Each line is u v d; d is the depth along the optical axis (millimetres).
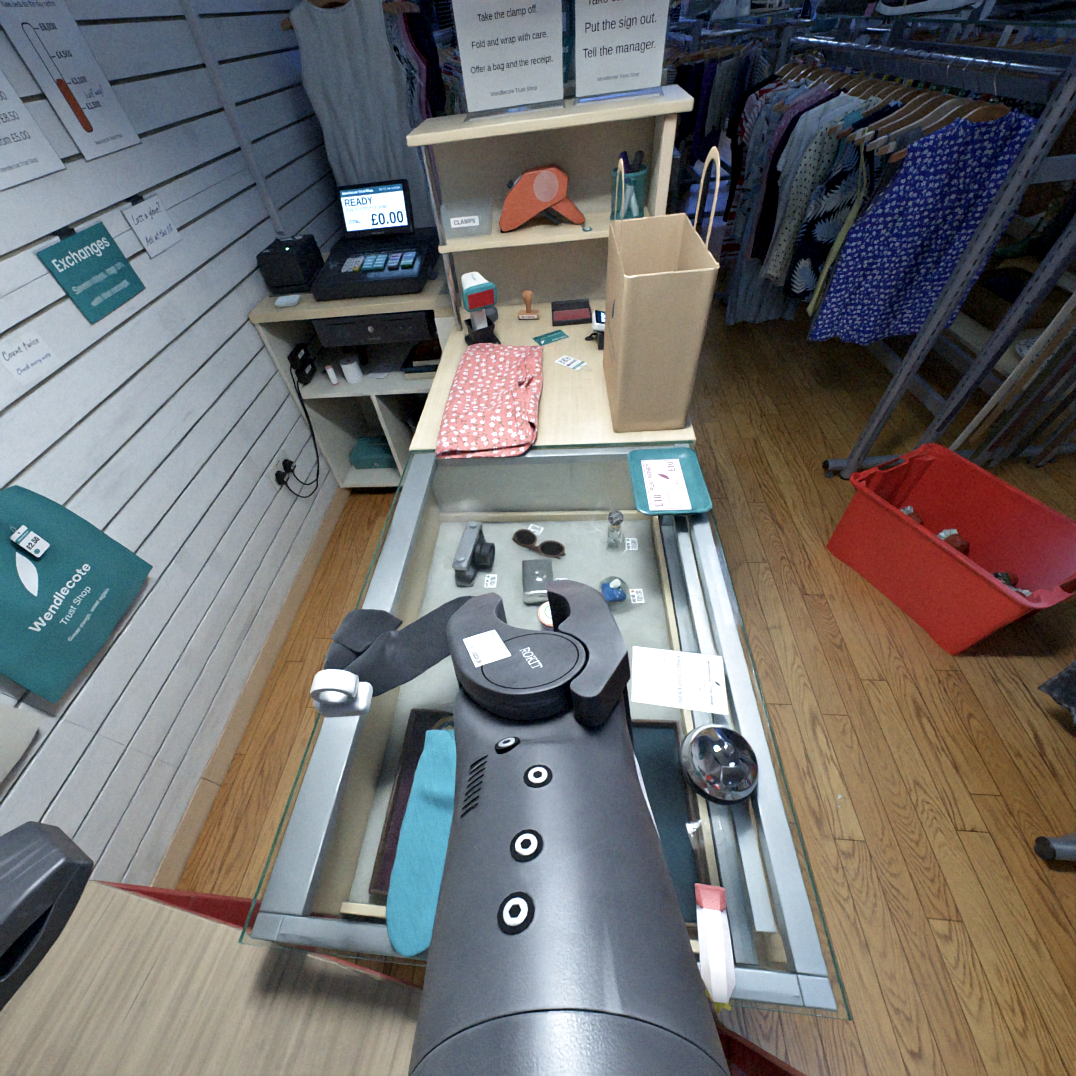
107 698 1118
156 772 1247
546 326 1293
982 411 1665
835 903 1127
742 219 2451
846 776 1298
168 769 1284
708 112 3406
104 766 1109
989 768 1273
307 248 1656
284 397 1811
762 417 2365
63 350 1026
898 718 1380
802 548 1814
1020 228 3343
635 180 1072
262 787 1451
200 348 1404
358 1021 491
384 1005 497
